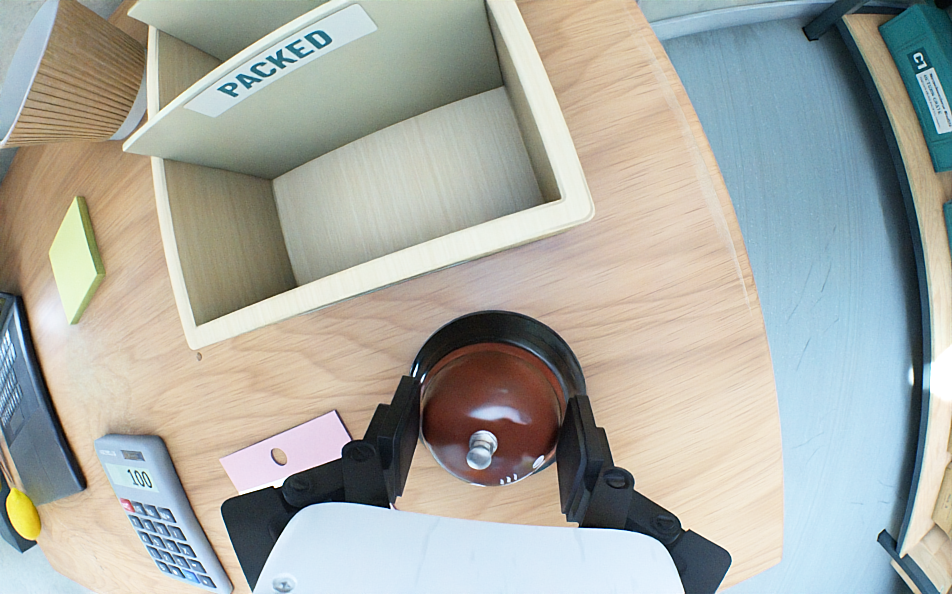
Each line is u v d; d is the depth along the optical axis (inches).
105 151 8.84
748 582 35.92
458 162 7.10
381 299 7.90
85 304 9.39
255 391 8.61
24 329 10.22
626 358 7.33
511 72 4.61
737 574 7.39
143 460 8.77
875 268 30.20
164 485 8.85
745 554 7.31
